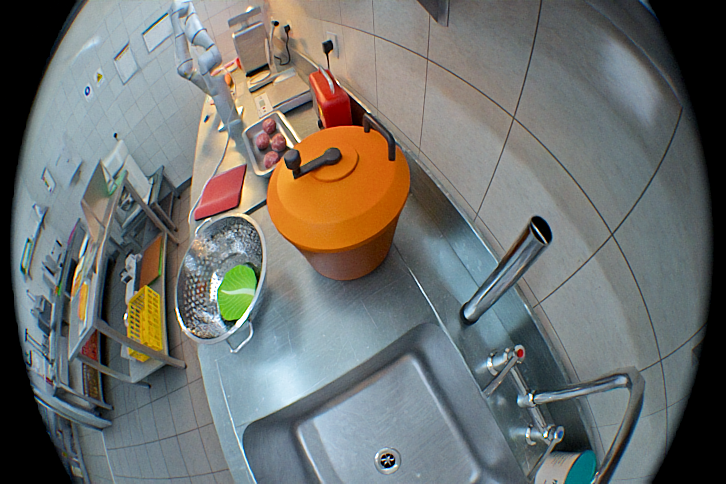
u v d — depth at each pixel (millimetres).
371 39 462
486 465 425
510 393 339
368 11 406
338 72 735
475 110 310
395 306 453
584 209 188
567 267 241
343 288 480
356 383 624
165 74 1207
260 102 861
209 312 430
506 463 309
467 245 440
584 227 195
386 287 473
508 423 311
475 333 408
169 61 1156
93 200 647
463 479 461
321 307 464
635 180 97
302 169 357
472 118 324
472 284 457
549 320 302
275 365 412
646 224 91
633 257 119
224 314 427
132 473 608
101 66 554
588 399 209
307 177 372
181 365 1159
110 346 1231
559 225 238
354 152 381
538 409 268
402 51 393
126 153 1134
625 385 81
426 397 610
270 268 516
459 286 458
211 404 367
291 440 541
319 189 357
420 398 611
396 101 509
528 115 222
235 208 620
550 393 225
